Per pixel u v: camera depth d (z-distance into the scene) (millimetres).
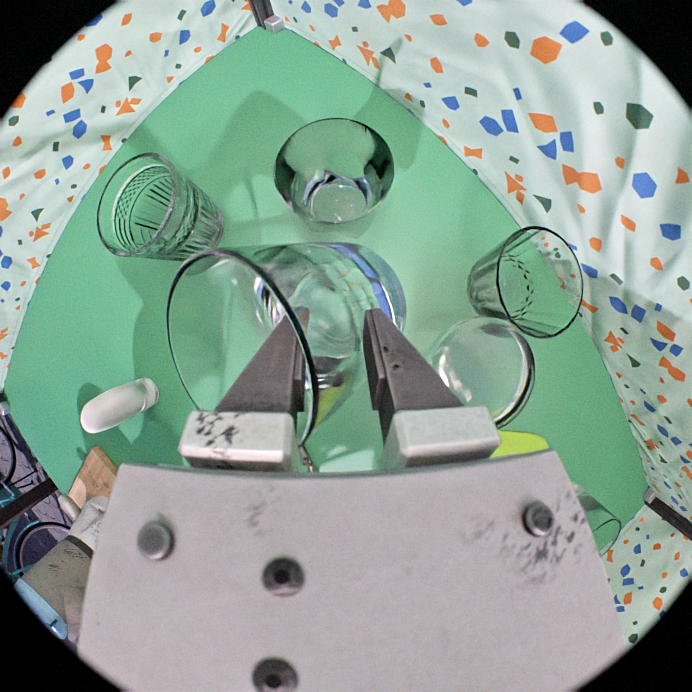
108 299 280
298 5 177
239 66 238
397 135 252
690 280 110
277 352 78
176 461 307
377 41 178
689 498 197
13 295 243
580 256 212
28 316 284
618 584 249
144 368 291
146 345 287
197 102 245
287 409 64
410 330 281
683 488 208
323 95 246
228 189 263
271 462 53
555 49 84
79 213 264
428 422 60
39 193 193
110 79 162
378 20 152
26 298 271
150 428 301
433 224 266
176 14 145
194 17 162
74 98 145
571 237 206
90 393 298
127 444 306
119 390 229
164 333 285
